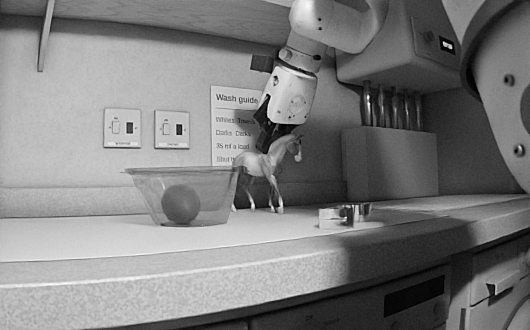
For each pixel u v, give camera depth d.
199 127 1.006
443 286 0.591
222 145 1.034
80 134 0.851
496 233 0.549
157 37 0.954
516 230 0.596
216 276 0.303
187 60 0.995
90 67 0.865
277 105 0.757
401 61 1.033
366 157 1.163
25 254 0.328
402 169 1.246
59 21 0.825
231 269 0.310
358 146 1.190
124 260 0.328
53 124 0.818
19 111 0.777
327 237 0.452
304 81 0.766
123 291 0.265
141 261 0.326
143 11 0.848
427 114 1.476
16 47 0.772
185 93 0.989
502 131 0.179
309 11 0.628
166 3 0.817
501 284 0.664
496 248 0.703
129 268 0.296
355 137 1.200
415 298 0.549
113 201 0.867
